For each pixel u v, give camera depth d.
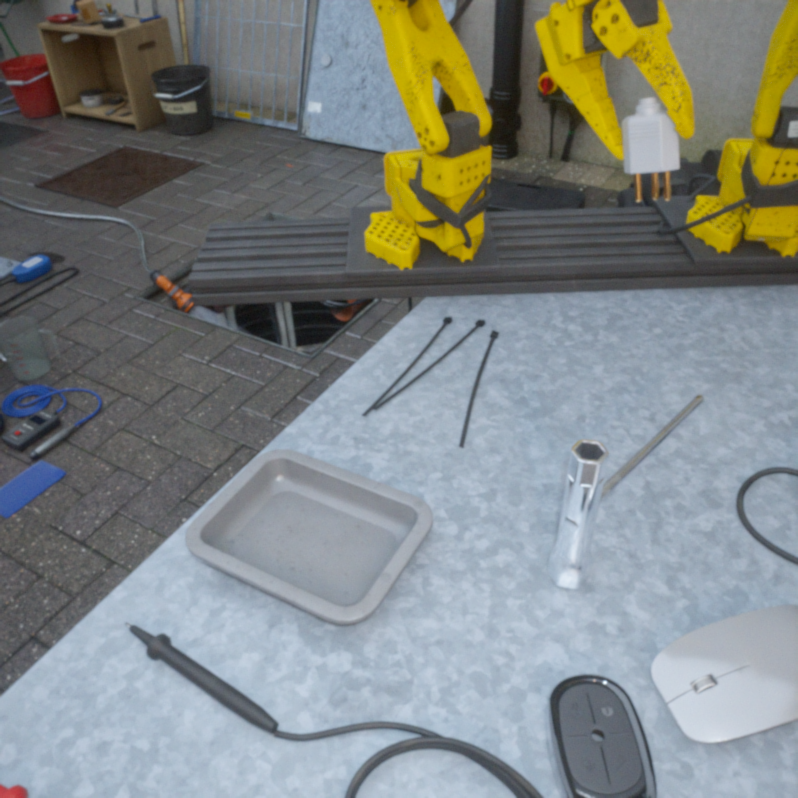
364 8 3.087
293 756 0.356
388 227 0.680
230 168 3.106
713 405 0.551
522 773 0.346
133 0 3.790
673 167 0.451
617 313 0.654
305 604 0.399
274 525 0.468
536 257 0.680
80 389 1.918
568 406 0.556
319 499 0.483
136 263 2.468
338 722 0.369
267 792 0.343
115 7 3.881
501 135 3.005
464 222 0.601
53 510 1.592
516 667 0.389
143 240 2.569
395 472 0.507
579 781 0.328
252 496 0.480
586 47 0.444
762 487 0.484
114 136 3.491
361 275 0.656
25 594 1.419
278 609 0.423
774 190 0.584
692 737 0.347
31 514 1.585
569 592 0.425
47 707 0.379
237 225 0.749
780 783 0.336
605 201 2.738
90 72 3.782
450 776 0.346
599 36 0.426
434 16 0.564
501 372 0.592
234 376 1.953
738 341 0.615
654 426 0.535
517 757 0.352
